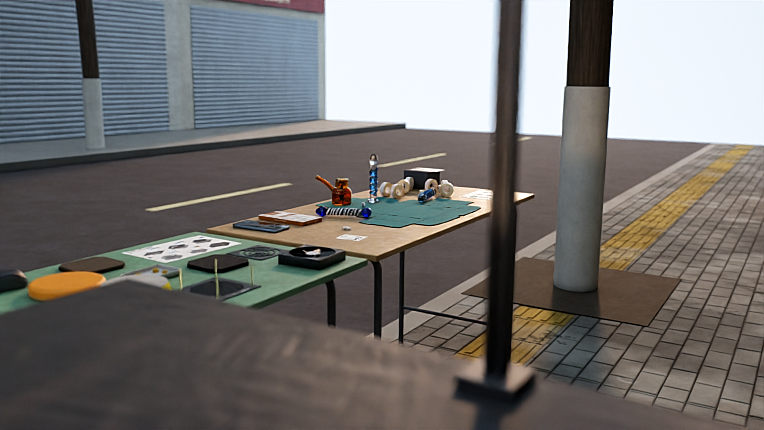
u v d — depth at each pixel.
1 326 0.839
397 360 0.747
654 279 4.319
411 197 2.729
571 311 3.711
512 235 0.664
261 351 0.769
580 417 0.624
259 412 0.629
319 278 1.624
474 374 0.684
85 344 0.785
